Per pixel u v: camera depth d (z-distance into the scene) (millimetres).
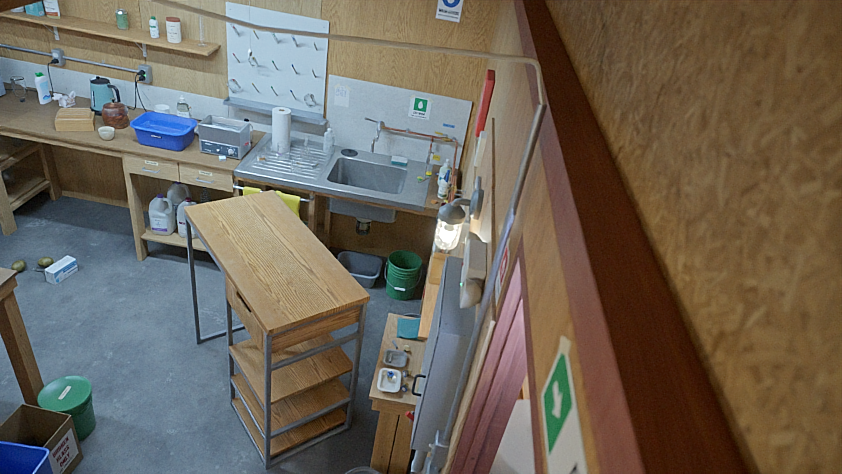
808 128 447
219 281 3974
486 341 1286
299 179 3537
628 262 669
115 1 3643
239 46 3704
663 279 651
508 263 1229
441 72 3677
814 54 457
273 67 3758
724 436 467
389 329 2800
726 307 514
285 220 2980
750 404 453
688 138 660
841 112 413
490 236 1560
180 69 3849
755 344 462
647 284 637
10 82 4019
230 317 2768
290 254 2743
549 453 666
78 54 3865
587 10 1341
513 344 1244
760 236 483
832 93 426
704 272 565
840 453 355
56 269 3668
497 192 1696
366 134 3957
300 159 3775
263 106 3913
